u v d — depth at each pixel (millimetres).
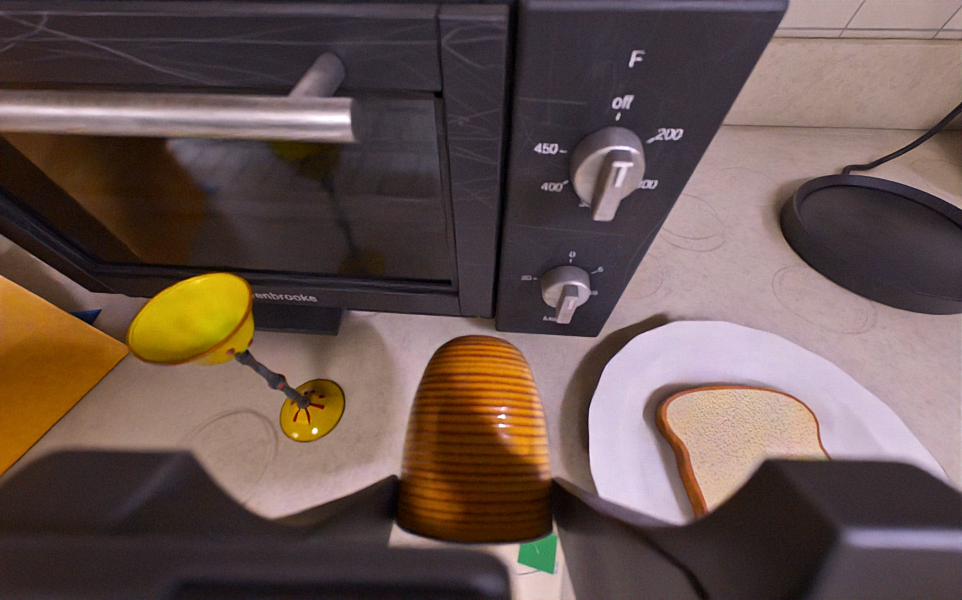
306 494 238
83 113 105
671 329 287
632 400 260
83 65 135
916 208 370
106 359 287
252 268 313
